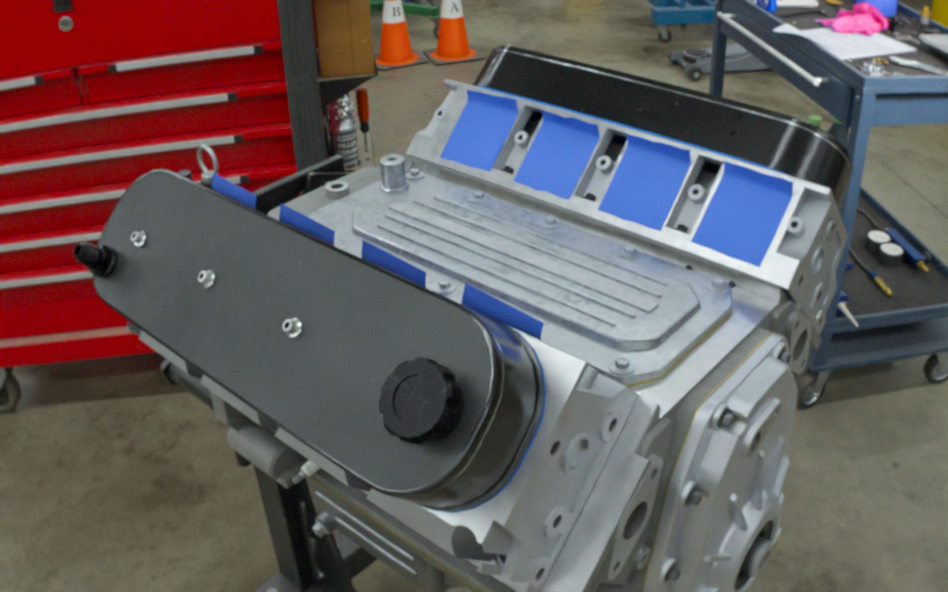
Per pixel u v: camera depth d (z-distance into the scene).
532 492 0.631
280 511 1.486
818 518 1.934
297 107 1.942
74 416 2.305
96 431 2.253
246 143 2.007
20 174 1.948
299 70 1.899
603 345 0.774
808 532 1.901
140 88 1.899
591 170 0.979
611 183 0.954
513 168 1.037
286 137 2.015
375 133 3.864
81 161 1.925
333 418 0.628
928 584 1.743
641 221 0.923
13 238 2.010
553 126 1.012
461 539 0.652
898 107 1.856
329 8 1.992
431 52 4.774
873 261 2.336
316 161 2.015
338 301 0.658
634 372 0.741
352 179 1.080
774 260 0.841
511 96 1.056
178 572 1.856
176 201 0.788
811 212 0.855
